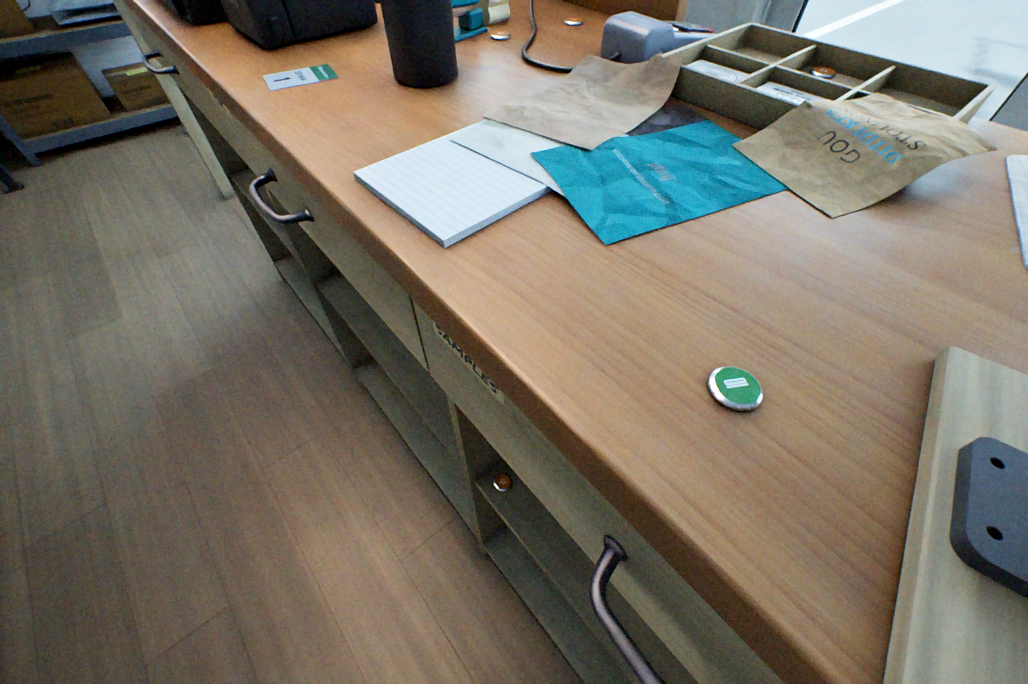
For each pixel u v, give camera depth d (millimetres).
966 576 189
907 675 168
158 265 1840
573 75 579
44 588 1074
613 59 589
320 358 1531
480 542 1049
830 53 578
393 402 1293
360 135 477
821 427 252
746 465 237
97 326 1621
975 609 181
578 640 922
